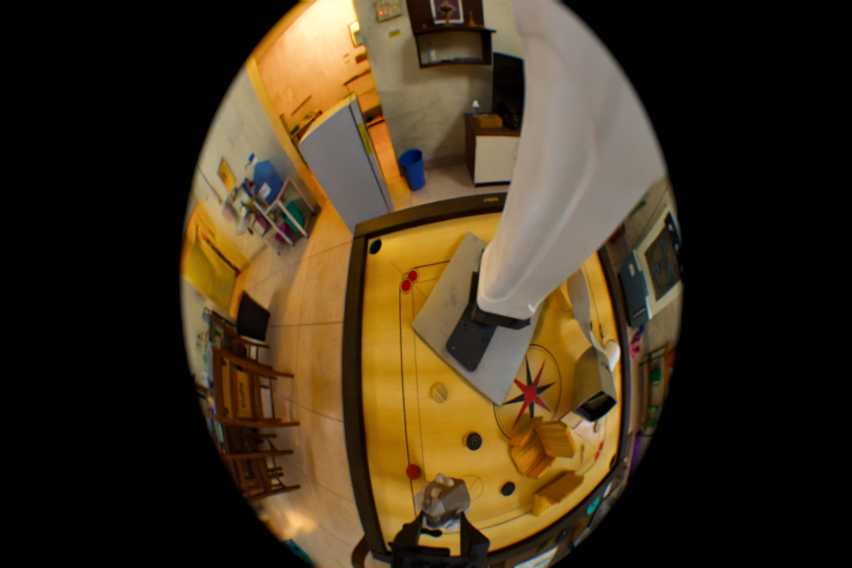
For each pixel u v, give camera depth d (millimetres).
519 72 597
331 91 1699
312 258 1393
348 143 800
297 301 1245
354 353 314
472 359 273
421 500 136
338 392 917
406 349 322
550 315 294
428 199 1373
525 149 56
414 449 249
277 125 693
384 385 302
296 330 1136
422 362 309
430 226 419
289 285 1344
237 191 745
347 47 1126
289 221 1308
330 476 666
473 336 286
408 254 399
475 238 367
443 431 256
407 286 370
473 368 267
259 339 1064
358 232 430
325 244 1418
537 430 210
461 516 109
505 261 93
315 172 804
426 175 1501
